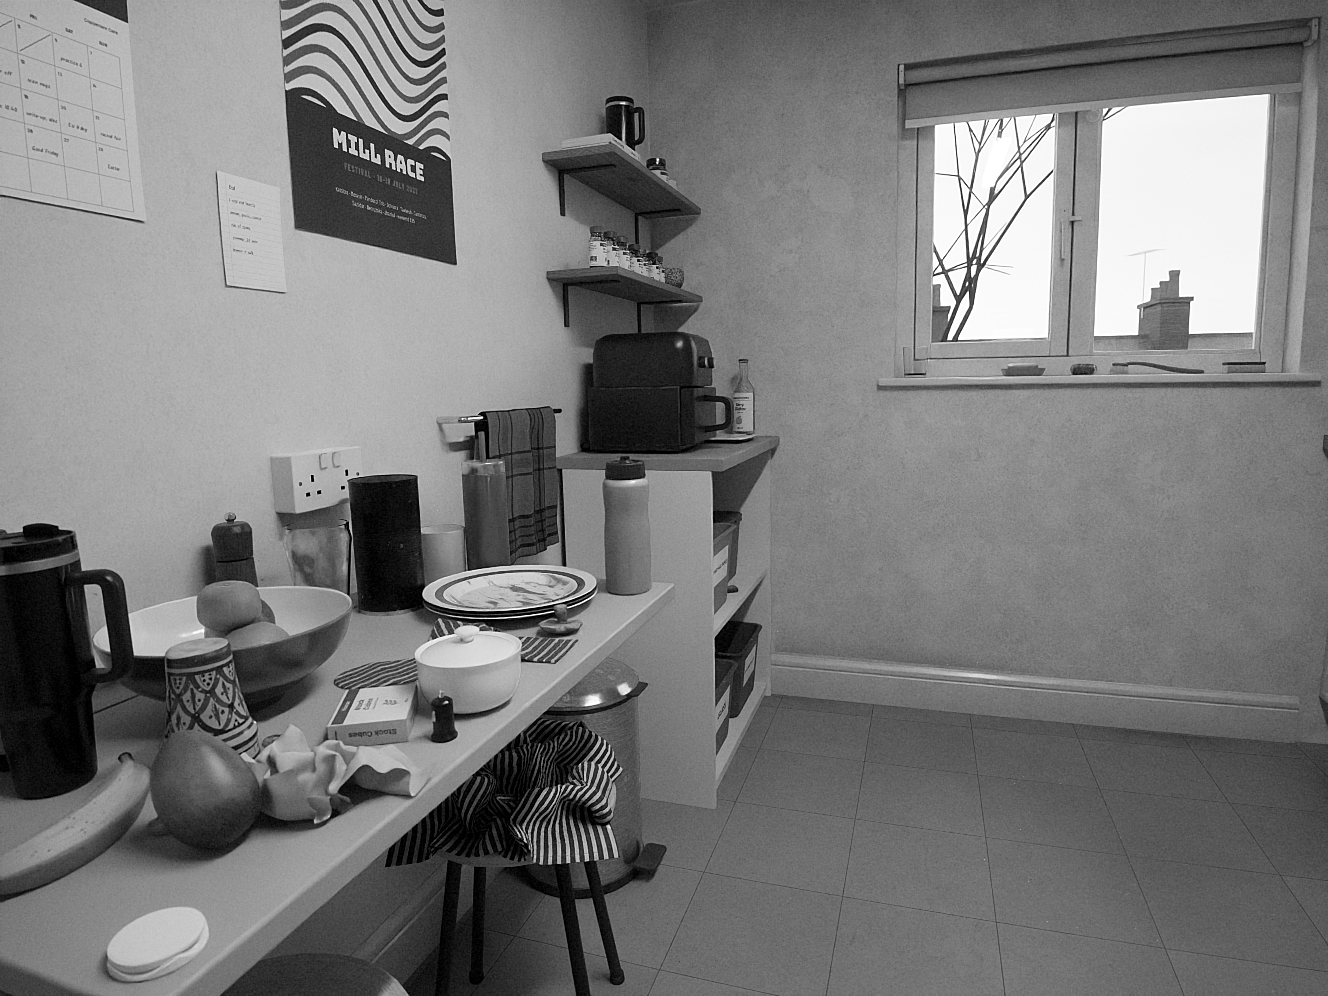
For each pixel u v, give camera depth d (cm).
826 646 259.2
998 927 148.8
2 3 73.3
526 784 117.1
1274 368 216.6
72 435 82.4
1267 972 133.4
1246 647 219.6
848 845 177.6
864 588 252.3
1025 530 234.1
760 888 163.2
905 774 209.2
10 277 75.8
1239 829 177.4
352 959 84.1
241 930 46.6
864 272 237.7
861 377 242.7
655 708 195.5
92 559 84.8
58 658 60.9
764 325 249.8
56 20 78.4
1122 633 229.7
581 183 204.9
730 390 256.5
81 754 63.6
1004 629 240.3
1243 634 219.4
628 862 165.7
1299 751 212.9
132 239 88.1
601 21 214.0
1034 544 233.9
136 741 72.5
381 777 63.2
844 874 167.1
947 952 142.7
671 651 191.7
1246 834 175.3
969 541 239.8
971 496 237.6
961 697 246.2
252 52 103.0
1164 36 206.0
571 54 196.7
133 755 69.7
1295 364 207.7
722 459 180.7
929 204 240.4
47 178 78.5
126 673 63.7
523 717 79.5
